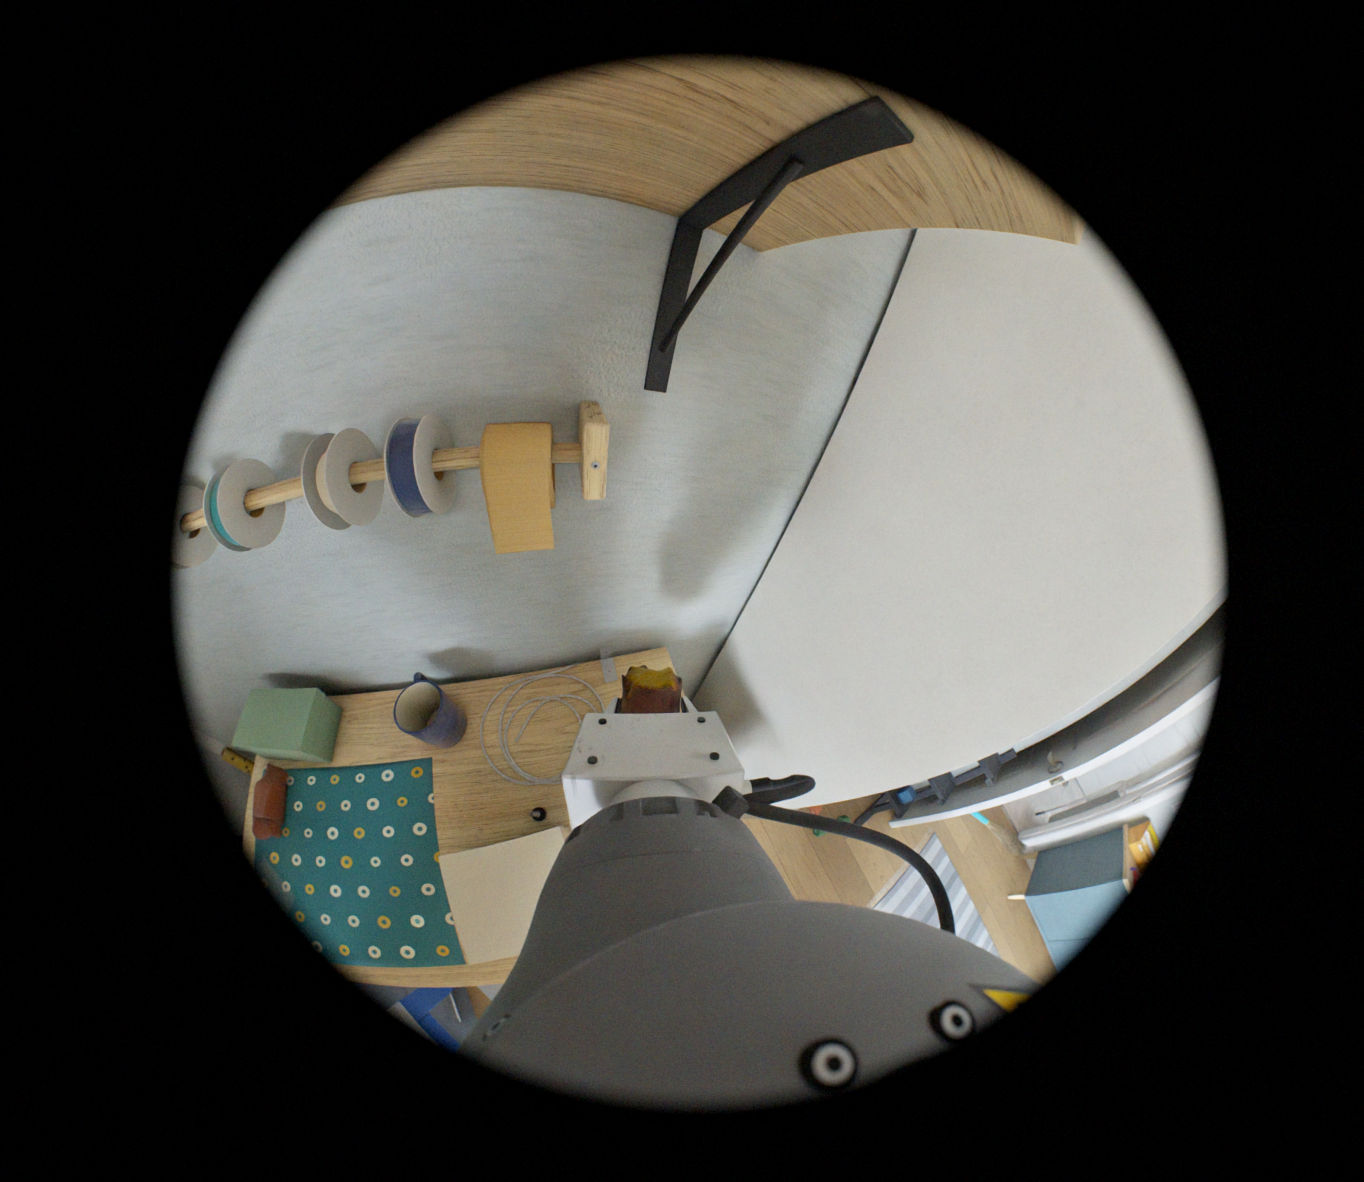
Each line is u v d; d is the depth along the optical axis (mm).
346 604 205
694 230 126
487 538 258
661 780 126
